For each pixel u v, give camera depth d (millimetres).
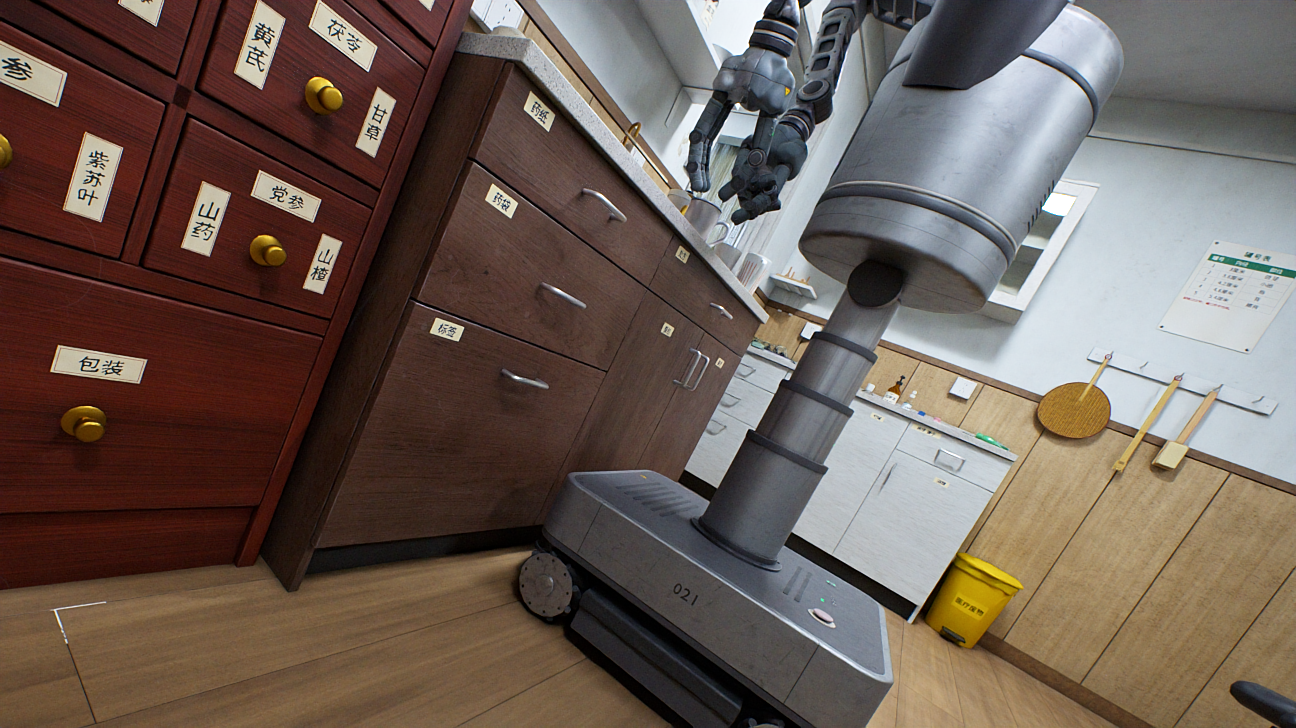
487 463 1012
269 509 814
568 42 1378
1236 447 2204
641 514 1022
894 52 2886
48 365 545
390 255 769
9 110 451
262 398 726
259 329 682
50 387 554
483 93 701
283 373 732
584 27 1401
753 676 847
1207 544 2216
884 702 1435
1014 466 2573
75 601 643
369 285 788
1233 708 2134
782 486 1025
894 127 908
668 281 1205
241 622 724
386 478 838
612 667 1018
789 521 1049
